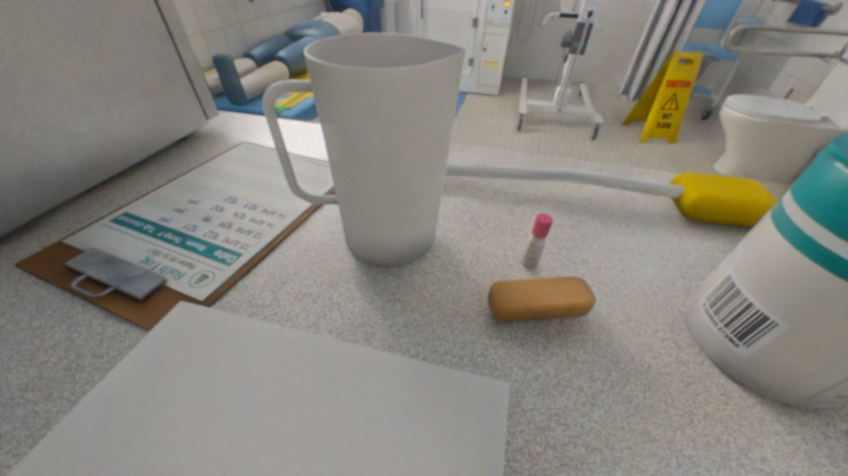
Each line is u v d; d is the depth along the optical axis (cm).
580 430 24.2
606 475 22.2
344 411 18.6
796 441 24.0
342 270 35.2
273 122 28.5
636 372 27.6
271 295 32.5
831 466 22.9
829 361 22.0
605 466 22.6
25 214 36.9
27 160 36.2
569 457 22.9
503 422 18.4
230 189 44.8
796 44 254.3
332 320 30.6
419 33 310.9
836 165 19.9
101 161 43.0
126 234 37.6
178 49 50.2
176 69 50.4
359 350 21.4
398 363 20.8
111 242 36.6
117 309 30.4
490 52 307.1
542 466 22.4
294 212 41.5
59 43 37.0
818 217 20.4
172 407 18.5
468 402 19.2
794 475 22.5
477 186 48.1
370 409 18.7
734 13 281.9
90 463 16.5
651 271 36.4
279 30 226.2
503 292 29.3
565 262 37.0
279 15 223.6
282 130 60.3
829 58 210.2
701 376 27.5
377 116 23.9
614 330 30.6
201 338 21.7
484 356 28.3
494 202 45.3
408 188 29.0
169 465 16.5
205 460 16.7
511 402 25.5
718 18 286.3
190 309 23.4
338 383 19.8
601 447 23.4
